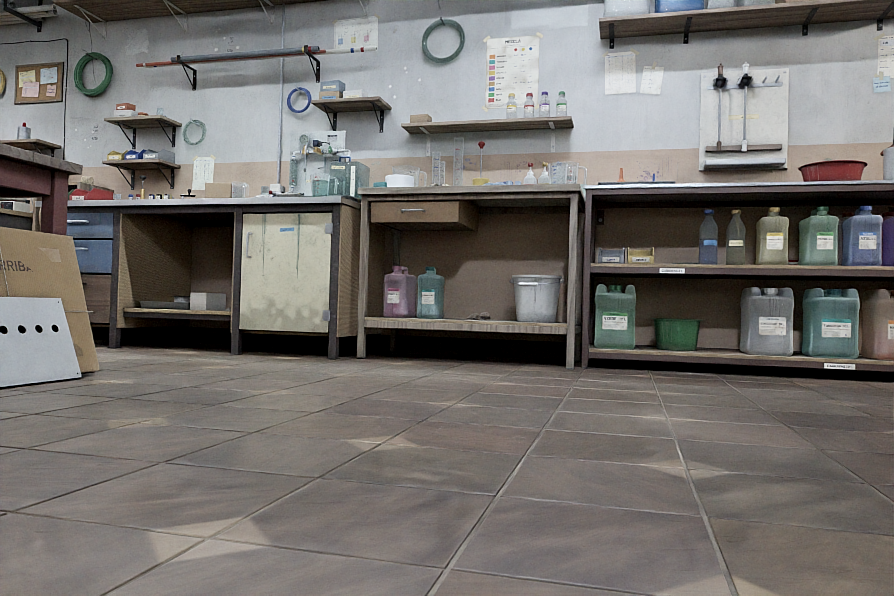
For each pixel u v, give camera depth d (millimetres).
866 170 3298
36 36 4599
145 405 1731
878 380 2982
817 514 941
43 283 2240
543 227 3692
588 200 3181
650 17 3347
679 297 3504
